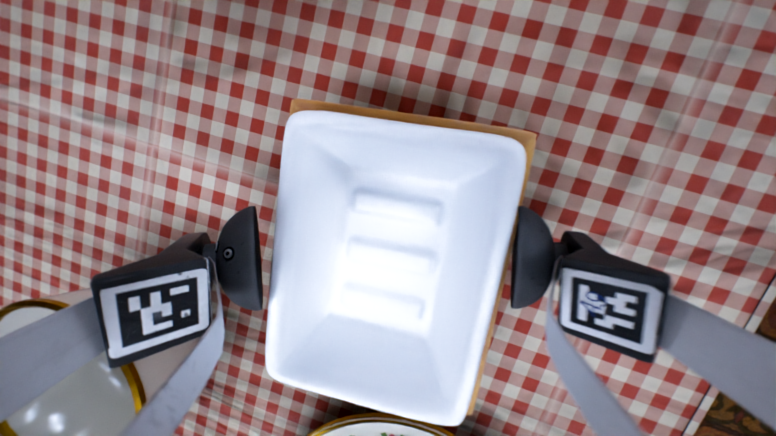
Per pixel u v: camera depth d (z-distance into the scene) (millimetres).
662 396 135
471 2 122
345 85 134
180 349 128
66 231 171
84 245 171
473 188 99
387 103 133
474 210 98
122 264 169
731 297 124
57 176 166
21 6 153
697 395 132
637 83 117
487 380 146
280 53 137
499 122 127
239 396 171
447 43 125
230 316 163
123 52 148
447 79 127
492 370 145
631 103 119
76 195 166
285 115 141
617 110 120
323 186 106
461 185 107
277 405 168
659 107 117
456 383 99
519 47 121
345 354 115
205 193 154
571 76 120
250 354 165
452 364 102
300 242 102
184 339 66
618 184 124
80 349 51
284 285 101
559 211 129
